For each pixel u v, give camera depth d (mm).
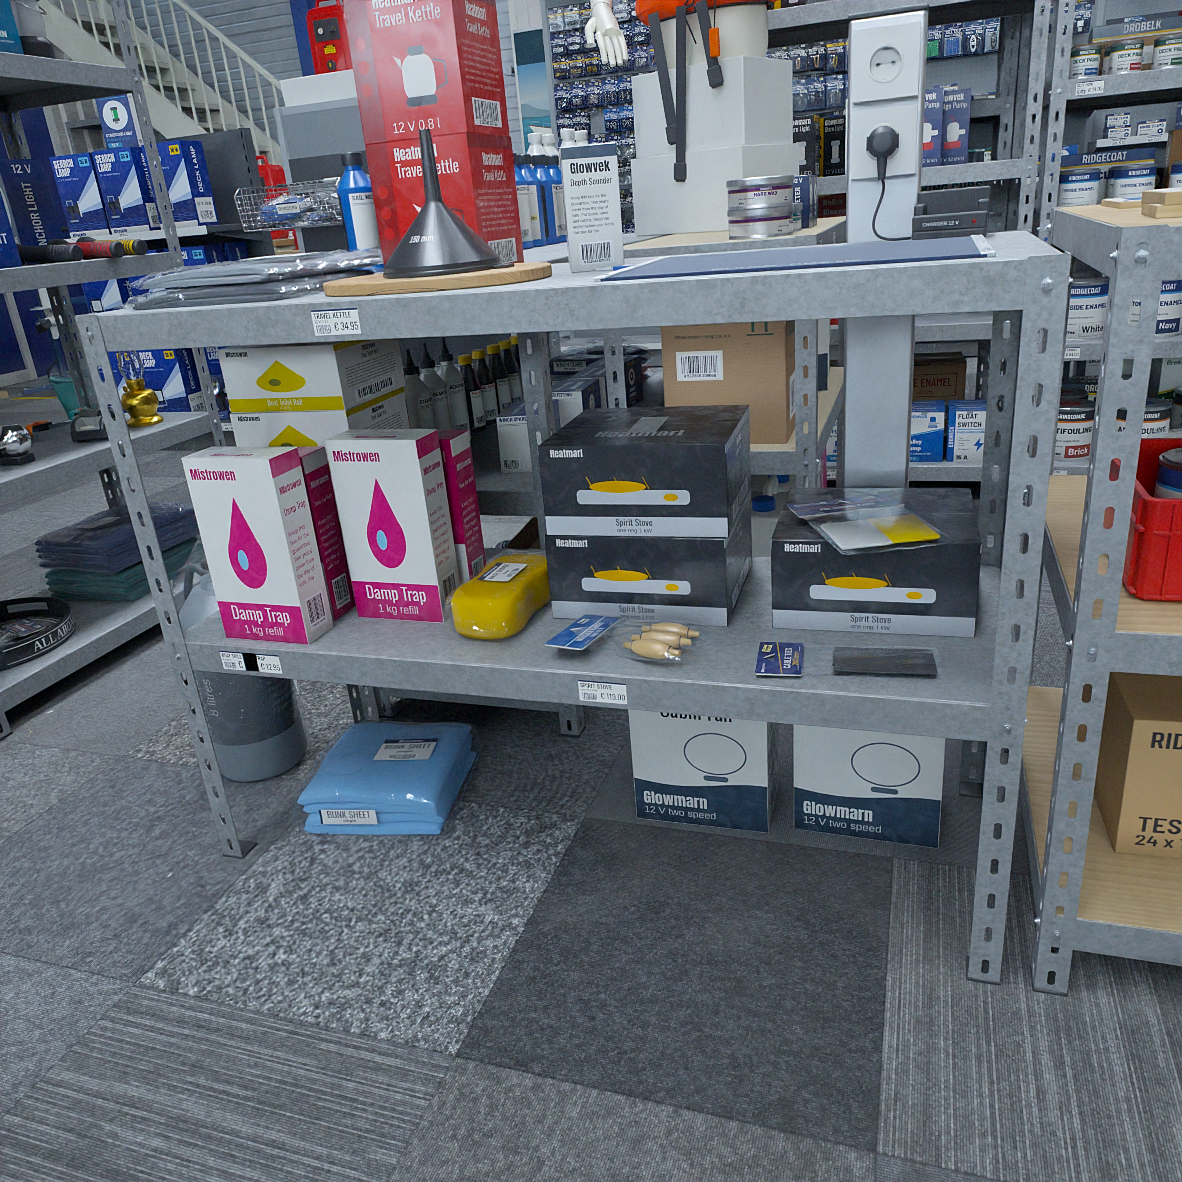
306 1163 1052
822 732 1444
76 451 2254
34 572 3100
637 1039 1170
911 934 1294
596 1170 1016
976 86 5083
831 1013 1182
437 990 1272
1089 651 1004
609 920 1369
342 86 3887
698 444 1235
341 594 1470
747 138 2083
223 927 1424
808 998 1207
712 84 2056
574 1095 1104
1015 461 959
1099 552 966
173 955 1377
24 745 2007
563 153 1183
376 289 1148
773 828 1534
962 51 5044
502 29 7613
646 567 1320
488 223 1348
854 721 1128
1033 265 888
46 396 6905
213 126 8027
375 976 1305
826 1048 1135
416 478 1333
